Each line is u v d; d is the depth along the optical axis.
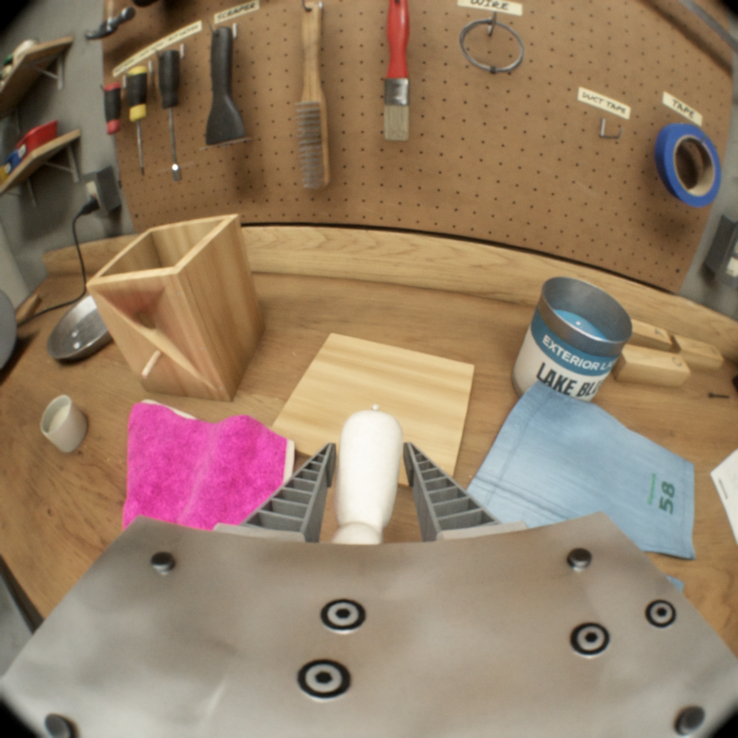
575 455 0.288
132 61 0.249
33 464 0.256
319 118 0.309
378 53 0.263
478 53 0.238
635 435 0.302
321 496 0.131
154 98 0.314
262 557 0.061
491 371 0.384
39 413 0.317
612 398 0.348
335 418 0.324
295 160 0.391
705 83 0.117
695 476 0.250
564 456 0.285
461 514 0.102
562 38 0.185
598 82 0.211
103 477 0.267
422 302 0.481
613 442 0.298
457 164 0.355
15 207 0.522
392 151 0.361
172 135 0.328
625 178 0.288
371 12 0.218
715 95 0.119
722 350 0.390
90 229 0.566
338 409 0.332
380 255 0.484
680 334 0.414
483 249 0.437
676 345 0.377
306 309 0.470
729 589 0.127
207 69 0.285
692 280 0.356
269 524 0.103
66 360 0.402
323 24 0.236
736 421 0.293
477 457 0.304
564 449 0.295
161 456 0.264
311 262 0.519
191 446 0.294
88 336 0.444
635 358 0.346
